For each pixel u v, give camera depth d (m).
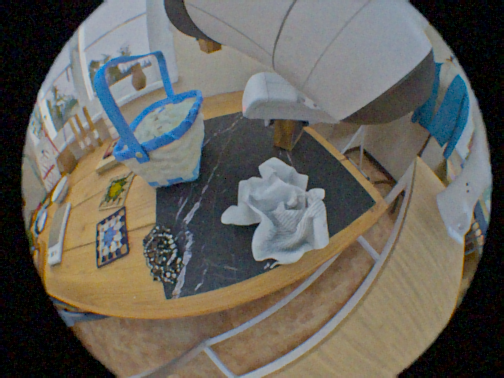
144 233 0.187
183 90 0.546
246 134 0.353
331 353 0.076
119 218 0.194
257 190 0.205
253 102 0.181
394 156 1.133
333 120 0.251
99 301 0.085
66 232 0.140
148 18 0.231
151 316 0.106
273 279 0.156
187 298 0.135
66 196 0.218
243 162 0.286
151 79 0.487
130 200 0.227
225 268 0.164
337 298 0.647
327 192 0.238
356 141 1.462
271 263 0.168
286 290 0.722
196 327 0.543
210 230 0.197
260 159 0.291
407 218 0.186
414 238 0.156
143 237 0.183
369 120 0.052
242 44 0.054
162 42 0.322
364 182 0.254
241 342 0.502
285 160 0.290
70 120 0.215
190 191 0.241
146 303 0.117
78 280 0.085
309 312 0.615
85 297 0.071
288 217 0.175
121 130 0.113
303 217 0.154
